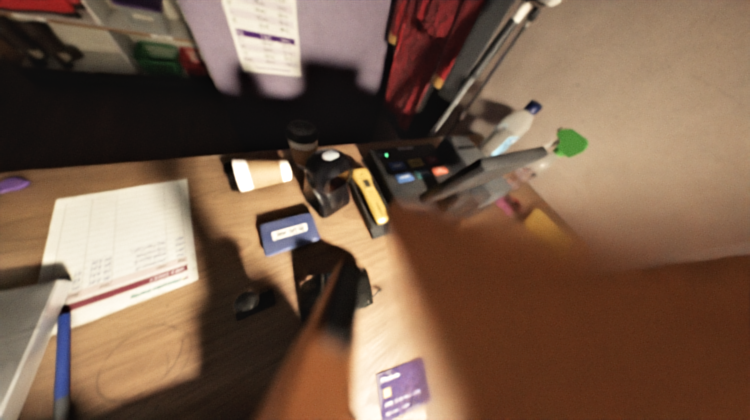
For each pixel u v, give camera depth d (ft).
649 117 1.560
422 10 2.694
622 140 1.709
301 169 1.438
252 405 0.734
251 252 1.024
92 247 0.840
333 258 1.142
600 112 1.783
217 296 0.881
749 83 1.214
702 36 1.305
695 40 1.329
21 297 0.672
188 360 0.747
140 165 1.096
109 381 0.665
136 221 0.941
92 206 0.920
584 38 1.762
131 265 0.846
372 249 1.253
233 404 0.721
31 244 0.790
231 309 0.871
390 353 0.965
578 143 1.648
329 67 3.735
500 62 2.075
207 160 1.242
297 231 1.112
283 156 1.454
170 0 4.494
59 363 0.640
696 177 1.444
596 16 1.674
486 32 2.431
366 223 1.317
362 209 1.326
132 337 0.736
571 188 2.091
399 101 3.893
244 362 0.791
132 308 0.778
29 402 0.599
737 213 1.342
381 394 0.865
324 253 1.142
